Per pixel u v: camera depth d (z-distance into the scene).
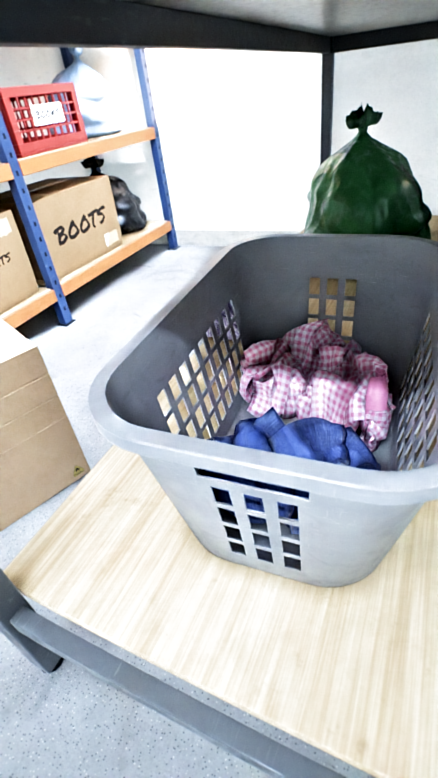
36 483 0.887
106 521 0.620
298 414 0.706
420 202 1.133
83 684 0.618
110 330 1.568
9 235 1.390
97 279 2.031
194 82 1.821
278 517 0.407
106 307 1.745
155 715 0.576
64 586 0.542
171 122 1.966
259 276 0.809
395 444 0.642
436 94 1.496
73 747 0.555
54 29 0.457
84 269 1.694
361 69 1.548
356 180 1.099
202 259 2.093
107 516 0.628
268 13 0.803
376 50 1.496
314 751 0.525
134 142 1.820
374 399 0.618
